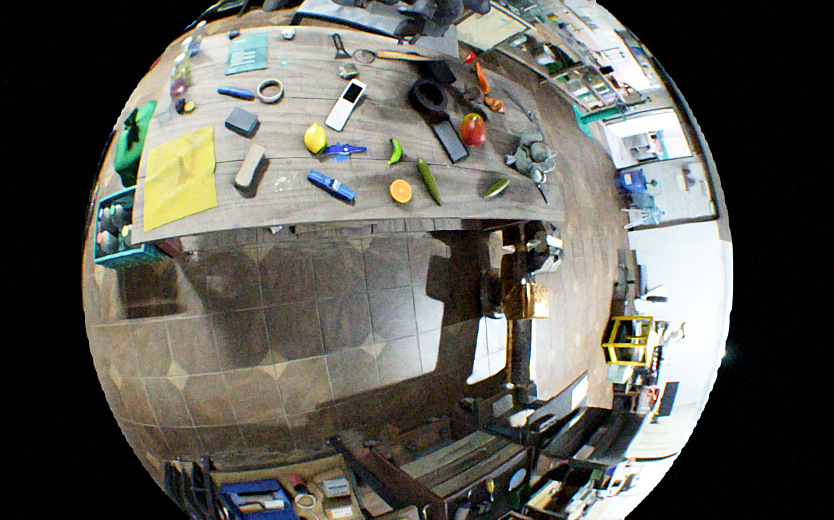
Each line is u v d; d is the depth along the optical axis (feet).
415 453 5.406
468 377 6.894
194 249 3.620
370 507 5.344
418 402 6.162
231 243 3.943
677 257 11.209
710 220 8.151
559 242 6.137
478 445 4.573
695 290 9.945
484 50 7.677
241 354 4.466
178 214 2.085
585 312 10.116
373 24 3.507
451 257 6.810
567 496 7.962
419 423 6.142
